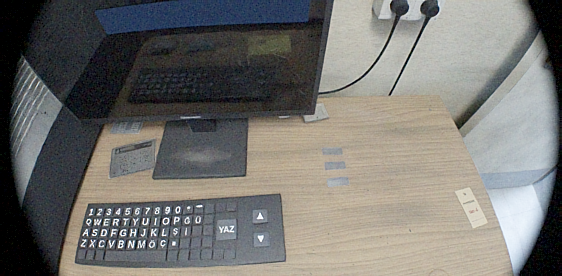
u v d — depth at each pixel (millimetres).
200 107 479
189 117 506
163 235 452
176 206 487
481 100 844
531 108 683
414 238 470
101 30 322
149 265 424
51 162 436
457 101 844
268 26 341
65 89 409
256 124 634
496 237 461
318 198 521
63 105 449
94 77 394
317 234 478
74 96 427
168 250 441
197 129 587
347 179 545
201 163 552
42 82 391
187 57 377
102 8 294
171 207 486
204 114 501
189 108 480
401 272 434
